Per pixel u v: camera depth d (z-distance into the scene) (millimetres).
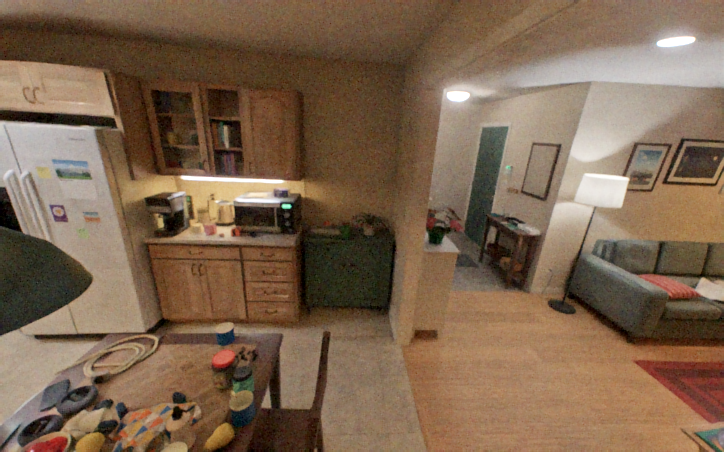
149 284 2451
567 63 2254
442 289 2522
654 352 2725
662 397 2246
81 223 2089
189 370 1305
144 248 2374
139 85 2233
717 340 2967
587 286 3231
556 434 1899
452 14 1419
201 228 2467
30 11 1867
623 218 3346
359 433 1819
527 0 820
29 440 971
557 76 2698
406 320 2507
